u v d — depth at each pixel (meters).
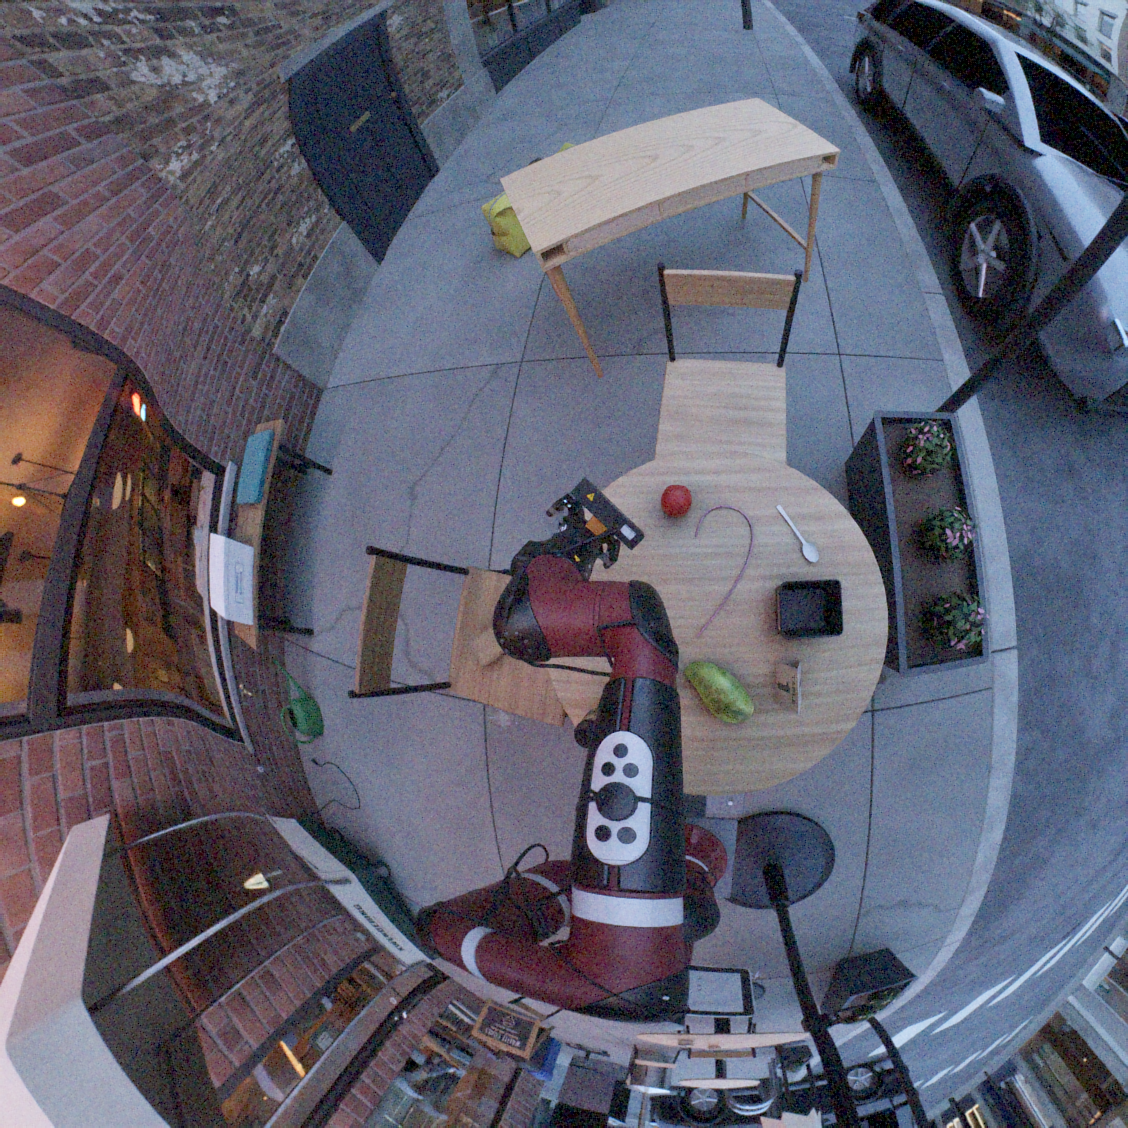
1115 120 1.044
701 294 0.993
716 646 0.728
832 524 0.802
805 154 1.228
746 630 0.737
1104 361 1.187
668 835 0.233
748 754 0.660
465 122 2.597
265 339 1.221
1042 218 1.267
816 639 0.731
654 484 0.828
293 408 1.525
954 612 0.922
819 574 0.771
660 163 1.198
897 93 2.181
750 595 0.758
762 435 1.167
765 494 0.822
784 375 1.233
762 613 0.747
